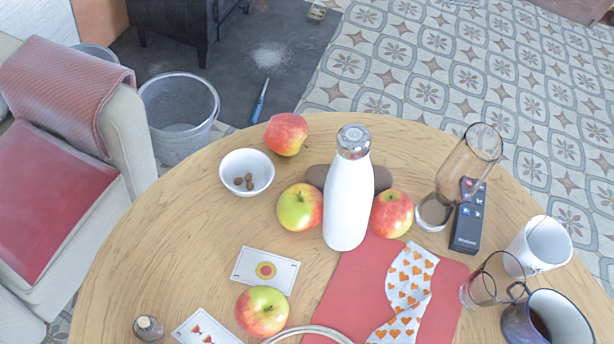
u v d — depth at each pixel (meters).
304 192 0.664
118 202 1.164
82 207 1.005
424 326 0.538
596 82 1.796
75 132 1.121
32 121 1.215
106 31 2.074
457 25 2.154
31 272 0.891
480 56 1.980
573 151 1.516
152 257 0.668
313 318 0.577
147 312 0.603
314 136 0.817
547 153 1.529
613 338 0.490
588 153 1.499
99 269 0.654
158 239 0.690
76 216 0.991
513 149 1.572
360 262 0.633
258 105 1.798
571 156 1.500
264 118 1.786
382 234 0.631
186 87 1.665
